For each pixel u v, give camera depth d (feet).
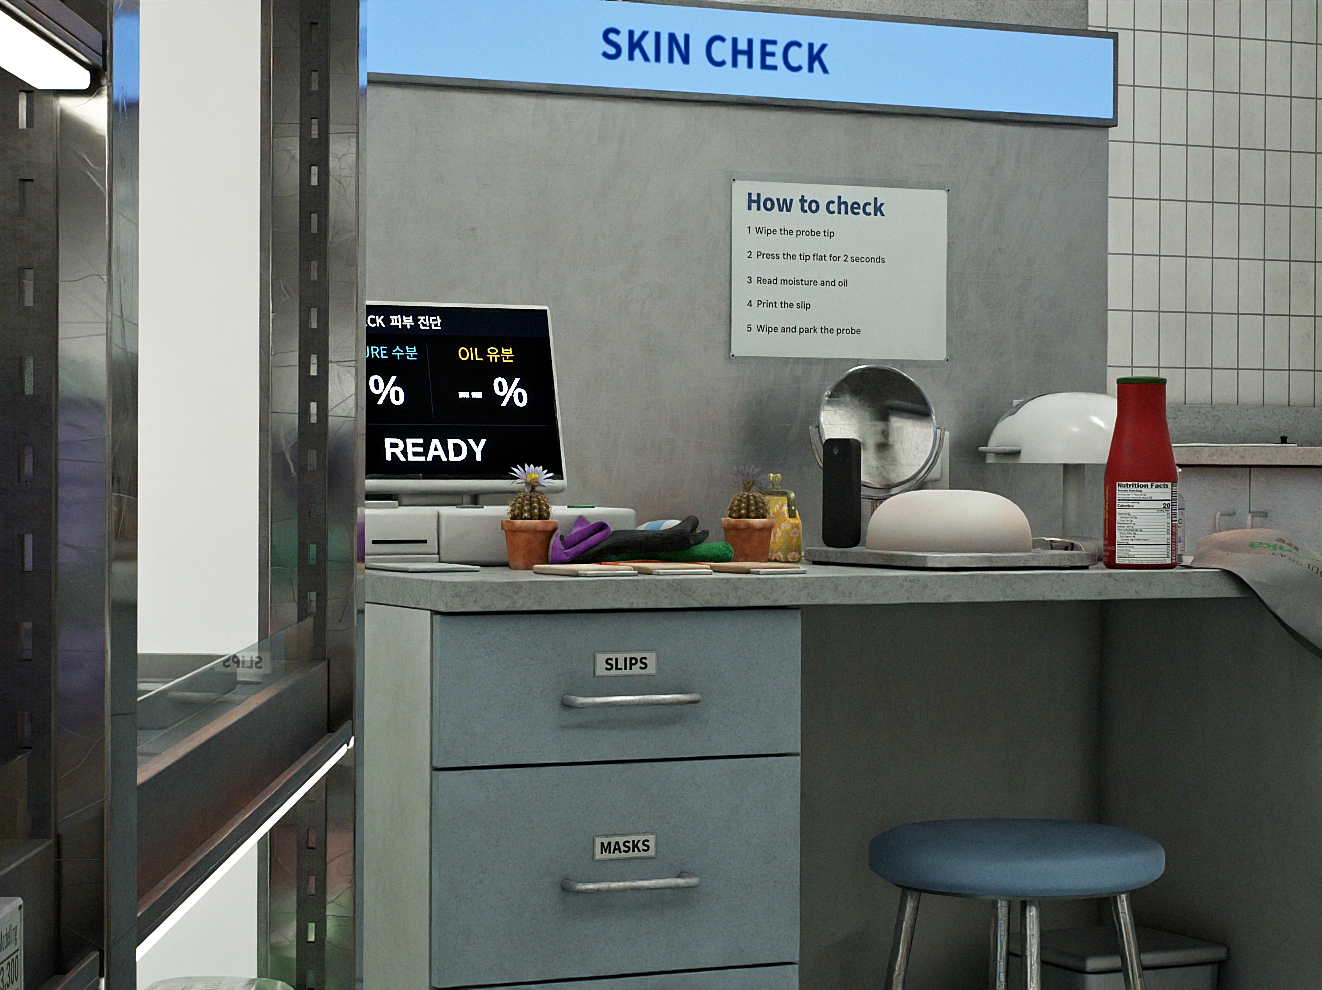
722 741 10.382
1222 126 19.669
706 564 10.710
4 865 3.273
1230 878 12.354
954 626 12.840
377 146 11.749
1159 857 11.383
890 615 12.706
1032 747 13.014
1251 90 19.765
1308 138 19.966
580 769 10.155
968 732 12.876
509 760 10.044
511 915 10.053
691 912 10.339
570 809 10.141
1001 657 12.942
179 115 6.637
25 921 3.341
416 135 11.818
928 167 12.810
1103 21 19.266
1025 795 13.002
